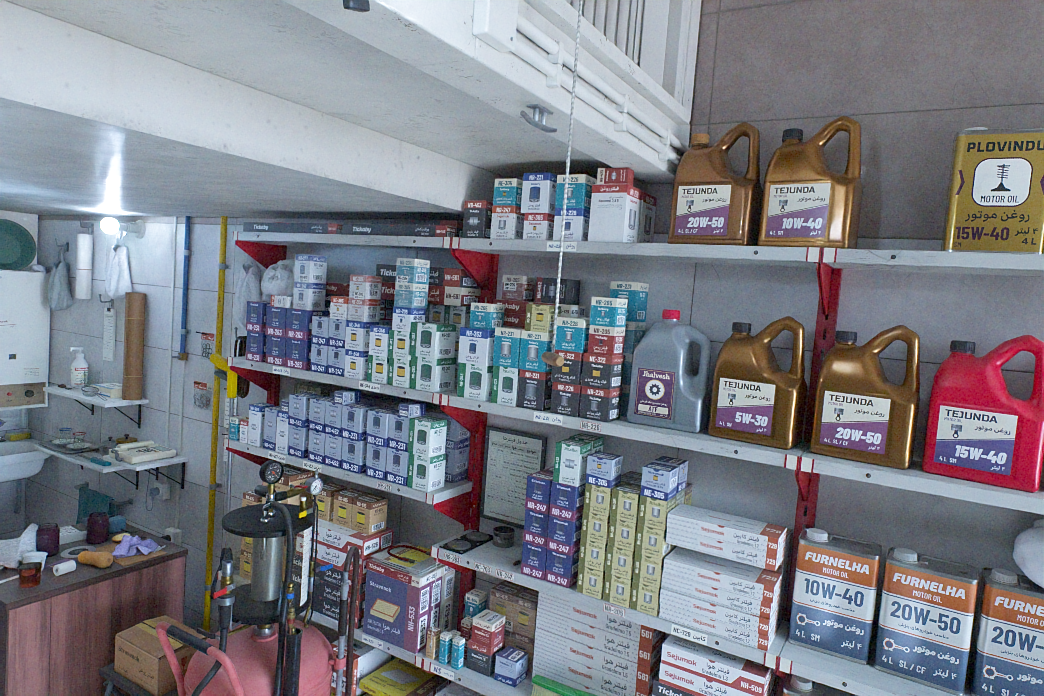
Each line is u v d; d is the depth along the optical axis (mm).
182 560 2717
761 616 1592
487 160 1941
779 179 1601
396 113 1488
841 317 1697
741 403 1652
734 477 1840
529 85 1146
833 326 1683
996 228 1398
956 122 1565
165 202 2452
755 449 1587
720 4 1831
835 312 1680
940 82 1579
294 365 2381
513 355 1917
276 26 1024
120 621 2524
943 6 1573
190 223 3025
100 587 2448
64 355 3605
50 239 3650
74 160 1595
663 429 1747
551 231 1889
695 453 1893
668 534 1703
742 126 1670
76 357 3401
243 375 2624
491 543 2143
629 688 1857
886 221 1642
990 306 1541
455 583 2328
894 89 1627
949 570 1500
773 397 1609
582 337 1804
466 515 2249
